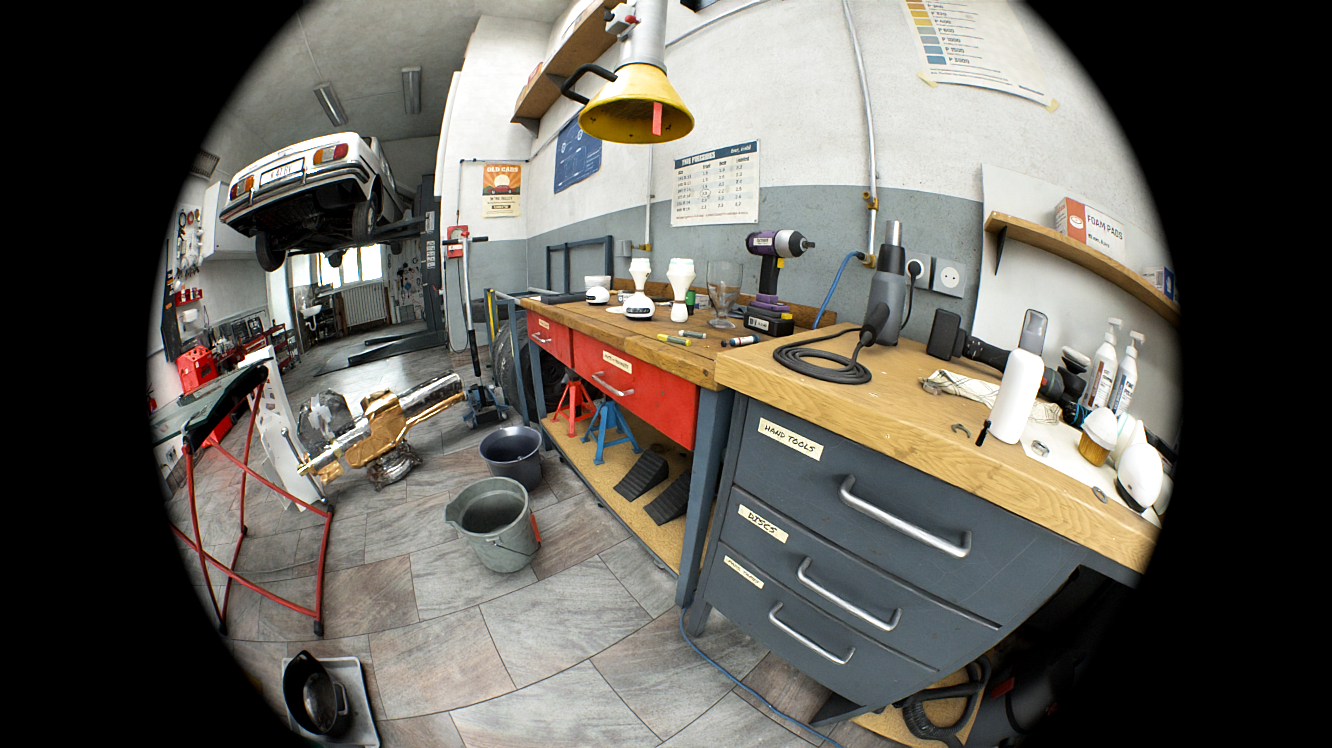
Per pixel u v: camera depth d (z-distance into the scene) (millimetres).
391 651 373
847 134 568
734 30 632
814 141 651
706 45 750
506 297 1730
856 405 252
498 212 2513
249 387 312
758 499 405
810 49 497
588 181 1649
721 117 854
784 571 375
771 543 388
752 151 813
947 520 190
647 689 516
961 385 295
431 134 3714
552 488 1312
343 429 905
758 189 847
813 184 709
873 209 579
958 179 385
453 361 2692
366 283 4417
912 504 224
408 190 4006
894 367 367
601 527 1121
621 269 1554
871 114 471
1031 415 200
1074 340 213
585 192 1701
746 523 422
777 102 678
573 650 613
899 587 230
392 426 1149
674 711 449
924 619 193
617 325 743
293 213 896
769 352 395
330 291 3866
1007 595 108
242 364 350
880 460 252
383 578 614
